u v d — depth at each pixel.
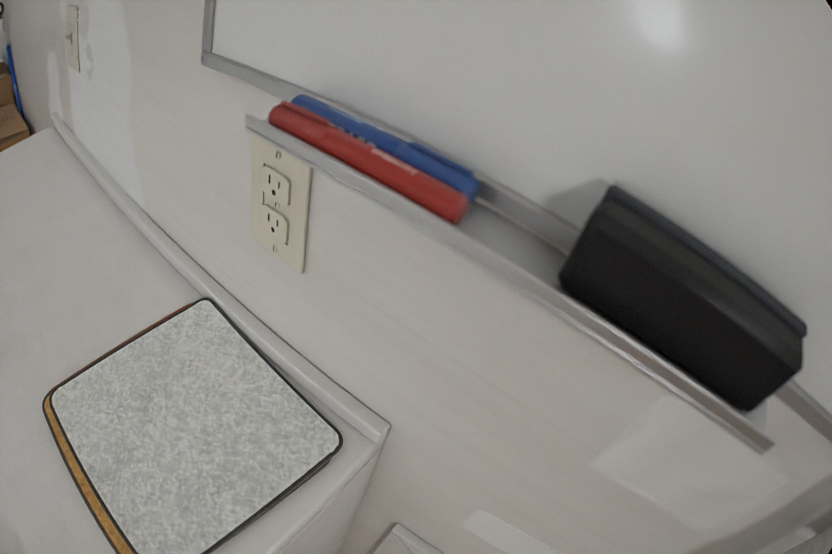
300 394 0.459
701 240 0.176
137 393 0.401
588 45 0.164
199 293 0.529
